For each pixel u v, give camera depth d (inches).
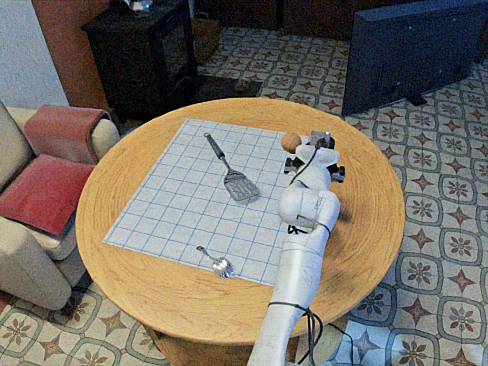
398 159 87.73
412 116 98.98
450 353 56.28
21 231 47.79
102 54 85.11
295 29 132.55
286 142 39.82
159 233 39.29
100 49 84.20
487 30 109.34
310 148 32.37
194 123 51.68
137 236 39.11
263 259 36.71
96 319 63.24
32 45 73.49
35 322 62.70
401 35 86.20
